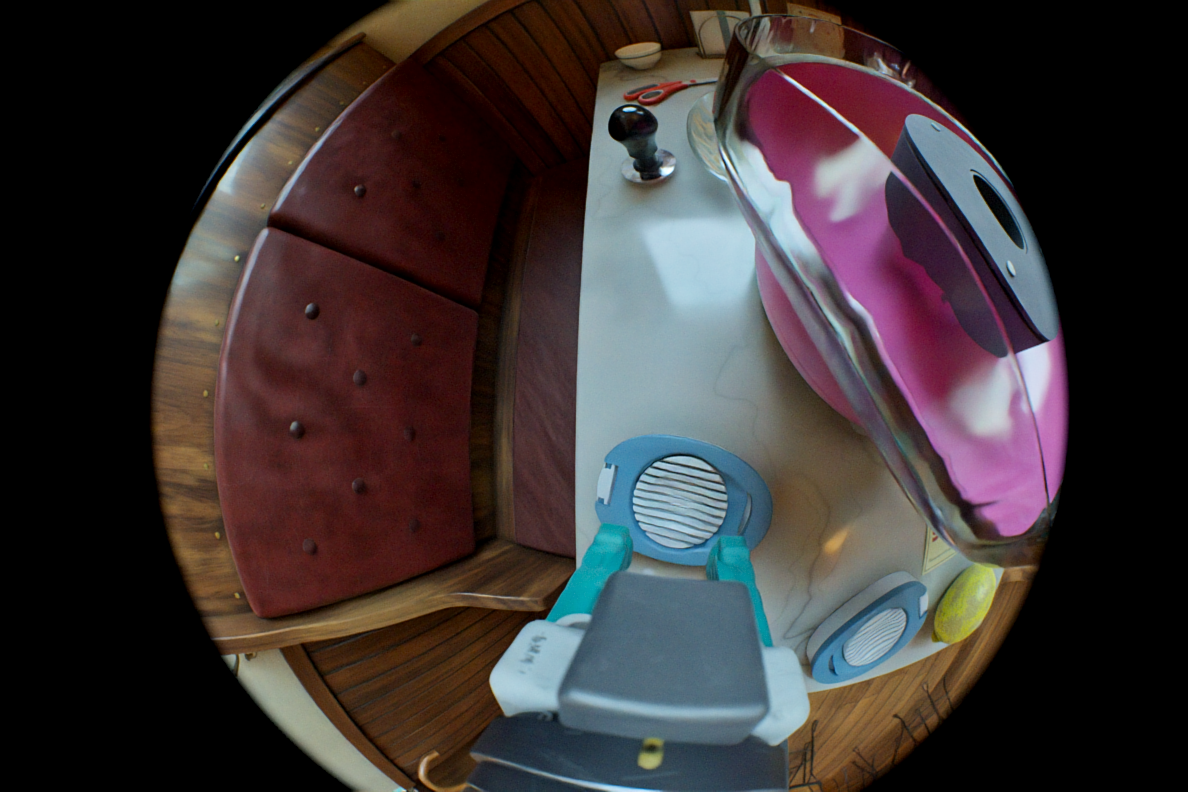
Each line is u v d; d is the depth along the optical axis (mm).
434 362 452
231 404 115
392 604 288
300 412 220
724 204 223
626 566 126
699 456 188
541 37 226
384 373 355
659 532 193
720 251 223
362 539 290
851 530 166
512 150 611
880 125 59
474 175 470
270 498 160
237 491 112
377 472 336
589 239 271
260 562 117
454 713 406
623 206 260
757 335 209
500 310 702
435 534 429
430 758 130
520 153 630
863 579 153
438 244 426
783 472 195
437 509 442
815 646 145
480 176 488
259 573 109
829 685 137
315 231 197
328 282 240
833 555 170
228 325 100
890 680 408
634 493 202
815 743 450
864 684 484
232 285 103
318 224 196
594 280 264
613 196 266
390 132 237
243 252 104
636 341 245
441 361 467
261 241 115
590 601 88
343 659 224
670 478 202
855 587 155
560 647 51
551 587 446
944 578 105
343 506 271
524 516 595
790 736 547
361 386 316
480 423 642
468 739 388
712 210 227
